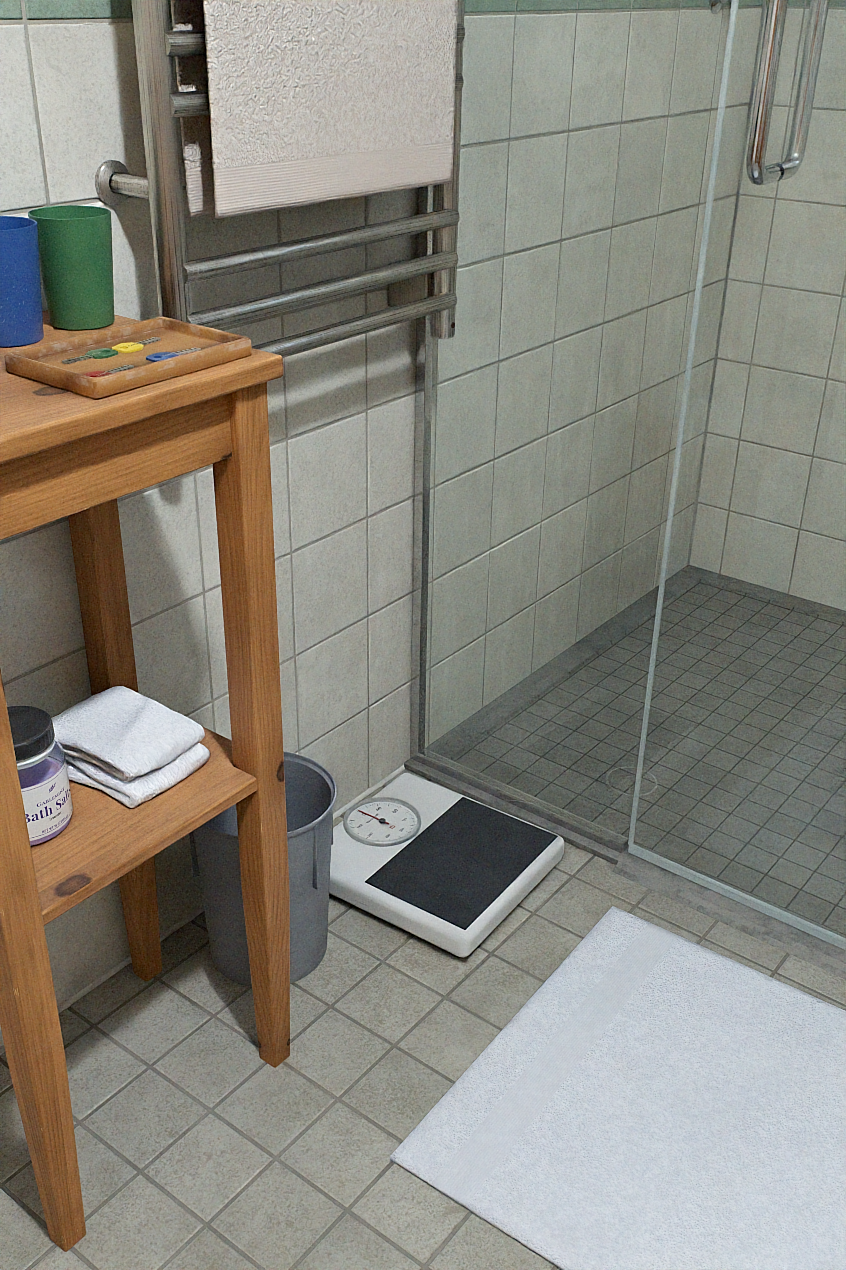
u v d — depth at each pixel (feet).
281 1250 4.077
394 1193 4.271
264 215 4.561
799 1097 4.637
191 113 3.767
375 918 5.506
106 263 3.648
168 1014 4.984
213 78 3.717
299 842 4.775
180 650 4.917
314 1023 4.954
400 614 6.089
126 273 4.147
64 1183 3.933
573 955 5.285
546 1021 4.949
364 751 6.214
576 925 5.486
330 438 5.251
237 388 3.390
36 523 3.076
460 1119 4.520
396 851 5.655
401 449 5.677
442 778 6.411
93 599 4.282
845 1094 4.653
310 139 4.107
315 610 5.534
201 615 4.952
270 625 3.872
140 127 4.016
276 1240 4.108
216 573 4.944
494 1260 4.056
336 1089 4.661
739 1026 4.944
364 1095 4.639
